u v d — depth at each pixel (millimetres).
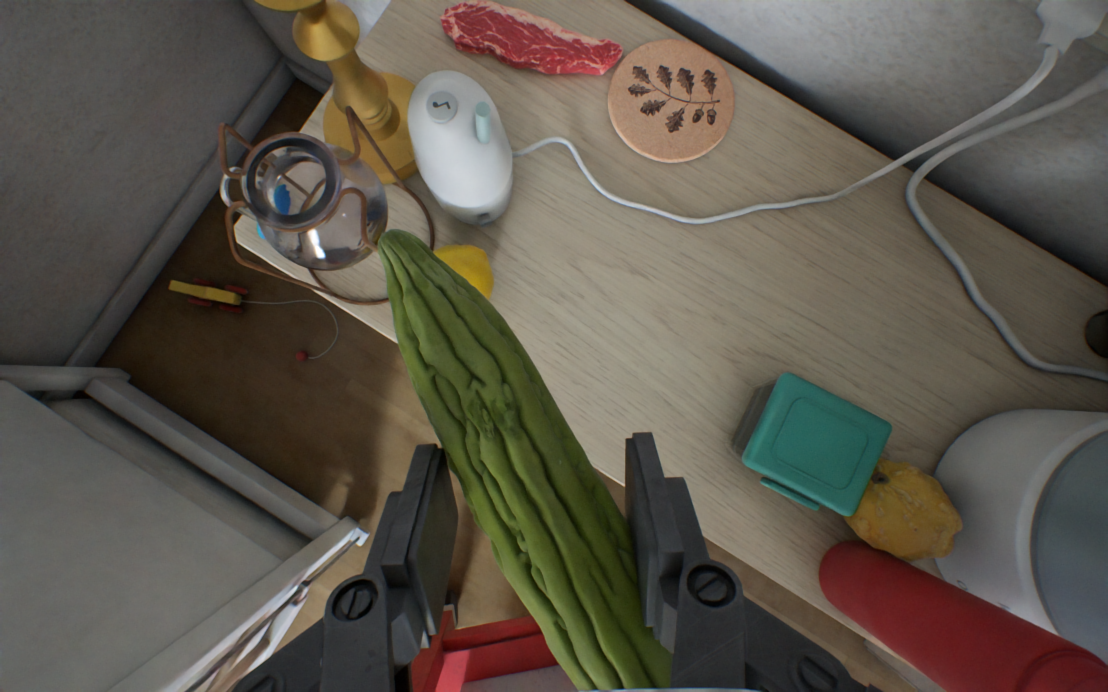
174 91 964
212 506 957
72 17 756
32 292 935
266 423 1137
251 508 1028
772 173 409
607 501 143
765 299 401
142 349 1147
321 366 1148
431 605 123
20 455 725
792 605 1117
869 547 367
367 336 1155
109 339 1137
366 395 1144
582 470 143
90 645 530
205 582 705
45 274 938
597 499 142
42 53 748
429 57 414
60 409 963
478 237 402
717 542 385
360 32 808
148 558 686
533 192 406
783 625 102
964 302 402
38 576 568
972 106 352
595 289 400
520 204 405
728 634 95
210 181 1144
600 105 412
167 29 889
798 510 388
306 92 1200
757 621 103
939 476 376
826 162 410
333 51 292
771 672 94
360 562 1115
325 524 1036
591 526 134
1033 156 360
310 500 1124
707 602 103
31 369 928
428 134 303
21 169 808
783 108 414
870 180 372
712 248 404
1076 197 370
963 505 349
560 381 394
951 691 266
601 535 134
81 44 786
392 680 96
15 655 480
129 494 783
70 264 971
